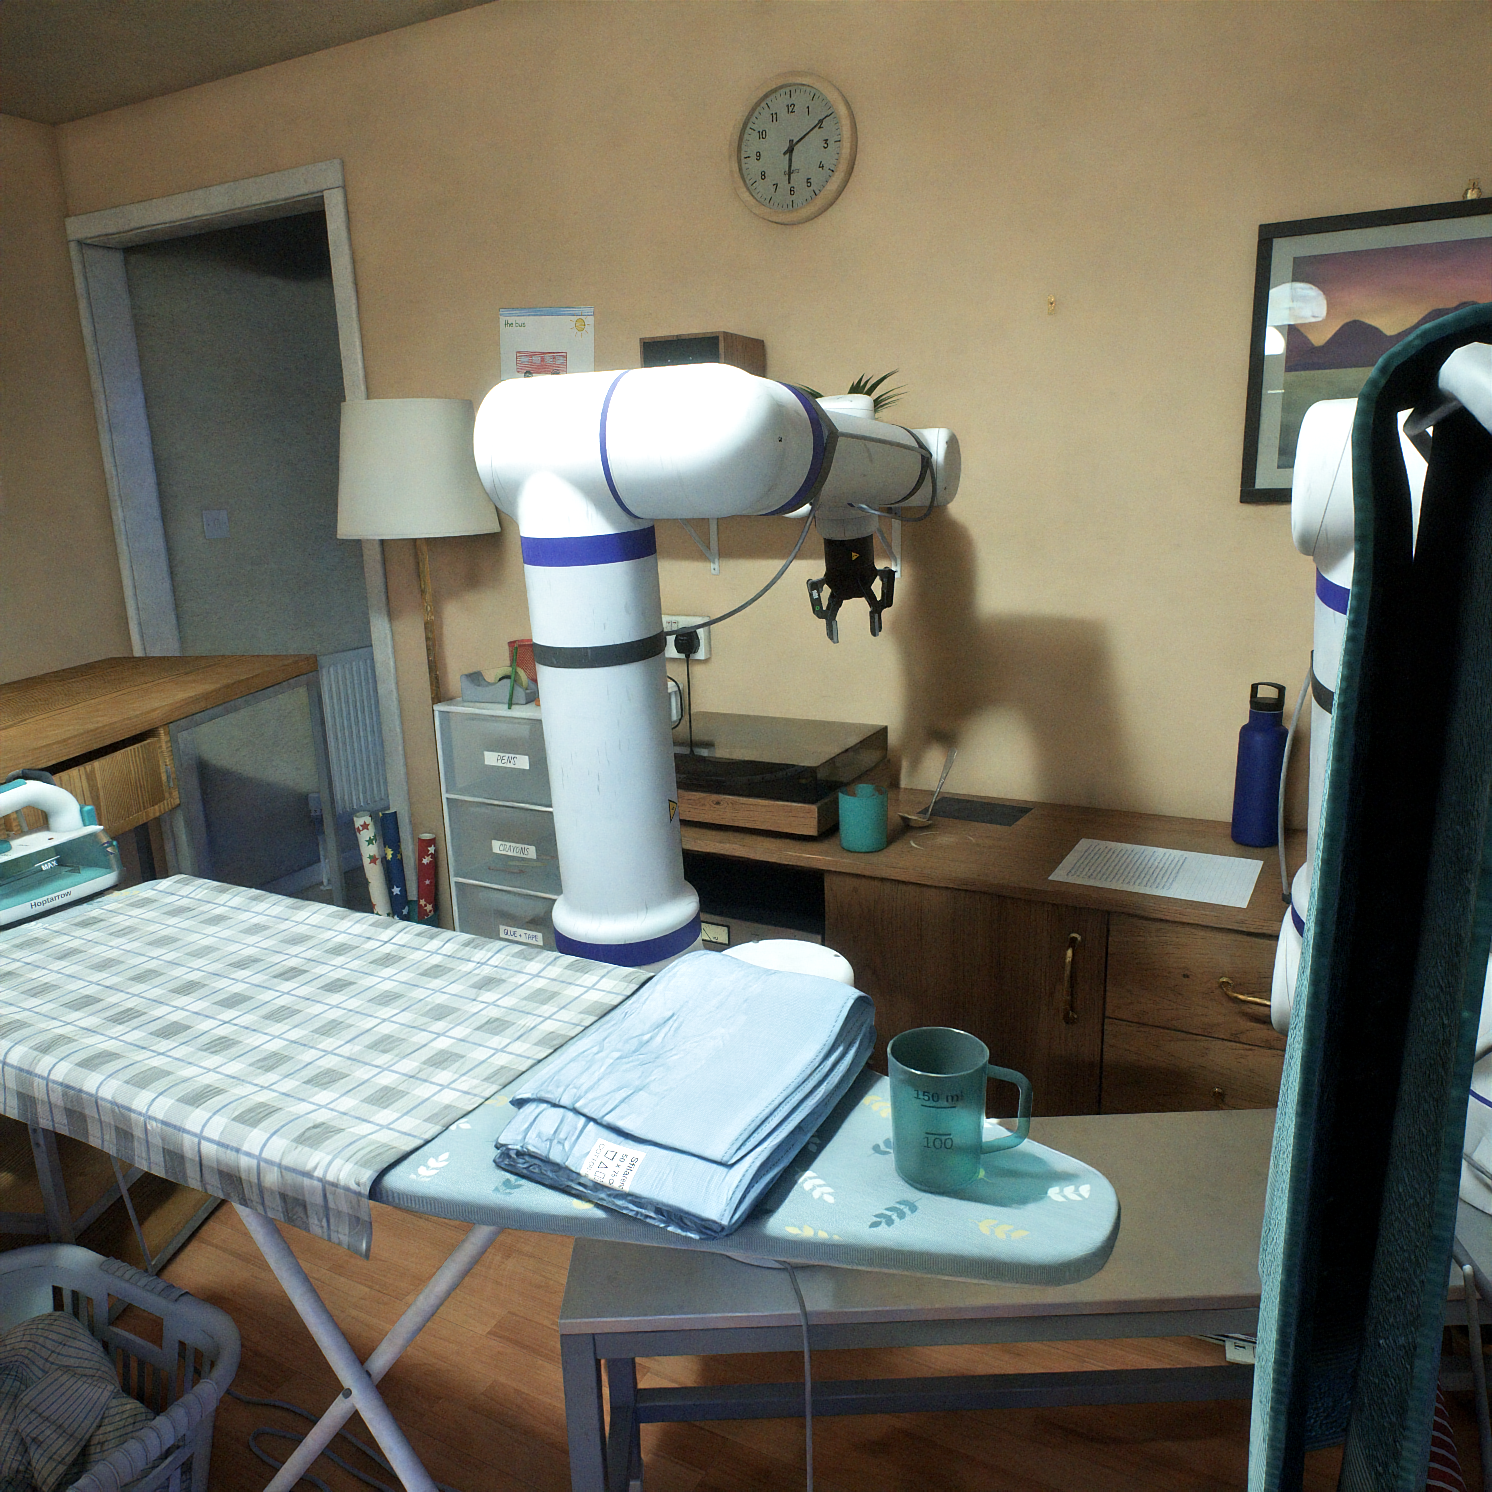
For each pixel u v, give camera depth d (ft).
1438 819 1.206
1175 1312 3.614
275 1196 2.599
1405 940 1.564
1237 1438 5.341
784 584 7.594
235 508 11.859
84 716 6.405
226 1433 5.550
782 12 6.762
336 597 13.119
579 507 3.429
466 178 8.066
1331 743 0.923
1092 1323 3.617
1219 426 6.151
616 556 3.500
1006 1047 5.923
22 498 9.988
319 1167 2.530
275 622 12.416
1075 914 5.585
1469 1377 4.827
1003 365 6.613
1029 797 7.120
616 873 3.786
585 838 3.766
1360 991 1.564
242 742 12.181
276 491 12.281
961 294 6.636
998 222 6.452
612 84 7.379
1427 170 5.479
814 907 6.972
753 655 7.827
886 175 6.687
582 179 7.634
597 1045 2.745
